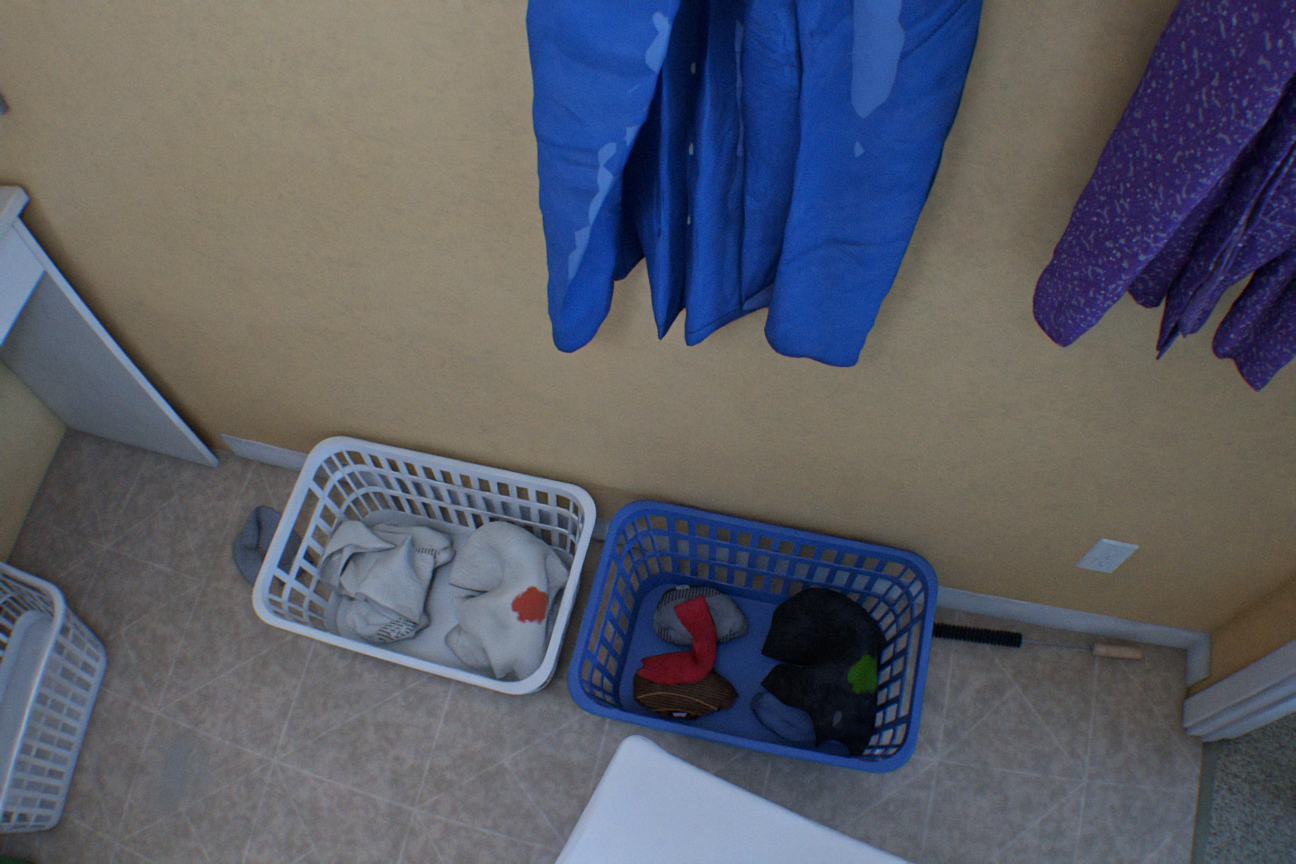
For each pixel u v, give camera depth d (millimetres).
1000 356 996
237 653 1679
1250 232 573
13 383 1729
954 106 625
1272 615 1312
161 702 1626
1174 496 1155
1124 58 615
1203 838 1425
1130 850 1435
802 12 560
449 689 1643
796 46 587
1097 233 669
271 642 1691
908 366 1059
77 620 1575
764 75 616
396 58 805
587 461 1498
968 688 1612
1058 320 759
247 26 791
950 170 779
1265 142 532
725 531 1620
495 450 1547
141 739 1587
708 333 903
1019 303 910
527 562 1575
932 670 1633
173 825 1503
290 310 1284
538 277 1078
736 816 875
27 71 886
